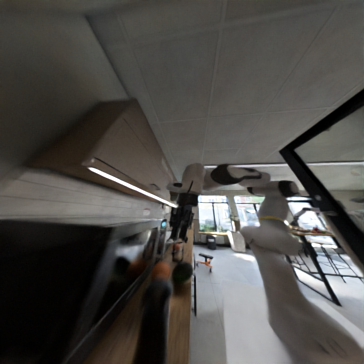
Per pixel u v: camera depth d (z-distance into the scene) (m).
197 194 0.335
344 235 0.567
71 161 0.331
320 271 1.277
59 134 0.442
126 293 0.266
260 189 0.531
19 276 0.196
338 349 0.248
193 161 2.019
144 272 0.362
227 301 0.406
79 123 0.496
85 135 0.420
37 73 0.381
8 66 0.321
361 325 0.922
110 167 0.422
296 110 0.993
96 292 0.185
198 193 0.326
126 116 0.527
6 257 0.219
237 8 0.517
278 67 0.715
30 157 0.363
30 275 0.196
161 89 0.866
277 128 1.203
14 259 0.215
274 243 0.343
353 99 0.534
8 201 0.311
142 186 0.684
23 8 0.351
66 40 0.471
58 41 0.442
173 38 0.611
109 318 0.212
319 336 0.261
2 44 0.312
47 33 0.409
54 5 0.389
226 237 3.239
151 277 0.403
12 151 0.327
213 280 1.483
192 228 1.874
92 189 0.570
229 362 0.237
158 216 1.626
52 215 0.408
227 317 0.342
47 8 0.402
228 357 0.245
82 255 0.205
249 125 1.177
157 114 1.086
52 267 0.199
